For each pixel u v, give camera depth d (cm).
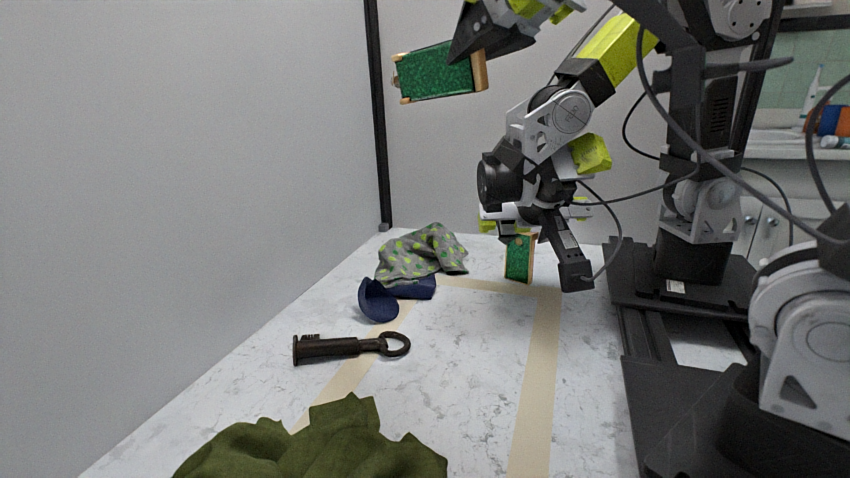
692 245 51.7
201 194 45.5
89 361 36.0
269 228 56.8
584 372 46.0
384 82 81.9
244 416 41.8
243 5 48.7
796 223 22.3
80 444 35.9
